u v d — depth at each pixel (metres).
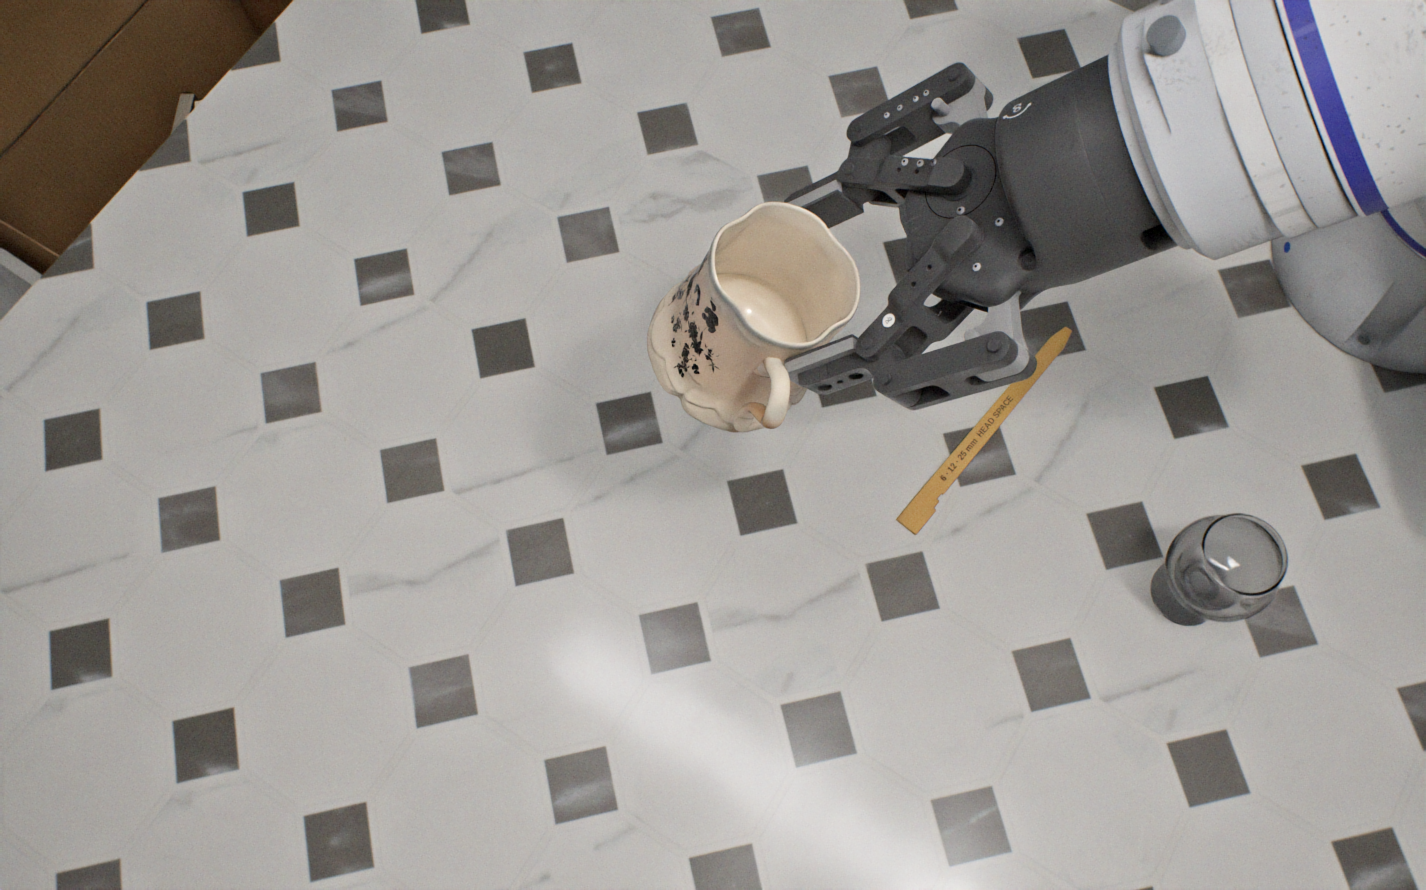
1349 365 0.897
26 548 0.870
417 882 0.783
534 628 0.841
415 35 1.024
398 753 0.813
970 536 0.857
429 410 0.901
